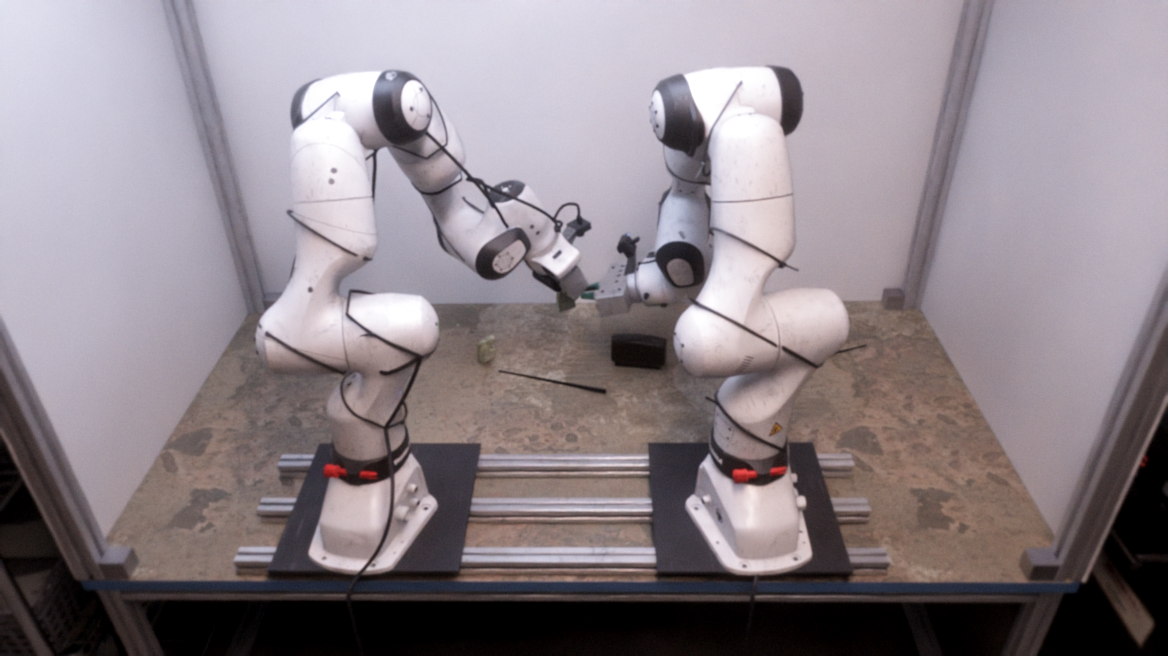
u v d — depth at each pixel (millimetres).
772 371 1232
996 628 2112
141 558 1377
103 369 1411
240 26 1668
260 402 1711
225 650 2103
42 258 1259
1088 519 1227
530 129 1772
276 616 2184
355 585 1336
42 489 1234
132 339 1499
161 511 1463
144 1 1545
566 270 1589
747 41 1665
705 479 1357
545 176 1829
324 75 1718
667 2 1628
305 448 1592
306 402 1708
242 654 1843
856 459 1538
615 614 2169
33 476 1220
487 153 1803
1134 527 1608
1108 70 1224
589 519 1416
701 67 1695
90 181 1378
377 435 1282
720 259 1173
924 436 1586
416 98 1194
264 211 1888
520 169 1822
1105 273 1234
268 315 1194
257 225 1907
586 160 1807
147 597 1377
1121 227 1196
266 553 1344
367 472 1291
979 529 1393
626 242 1630
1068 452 1335
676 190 1579
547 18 1649
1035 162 1431
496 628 2141
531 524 1422
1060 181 1354
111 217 1437
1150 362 1074
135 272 1510
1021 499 1448
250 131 1786
